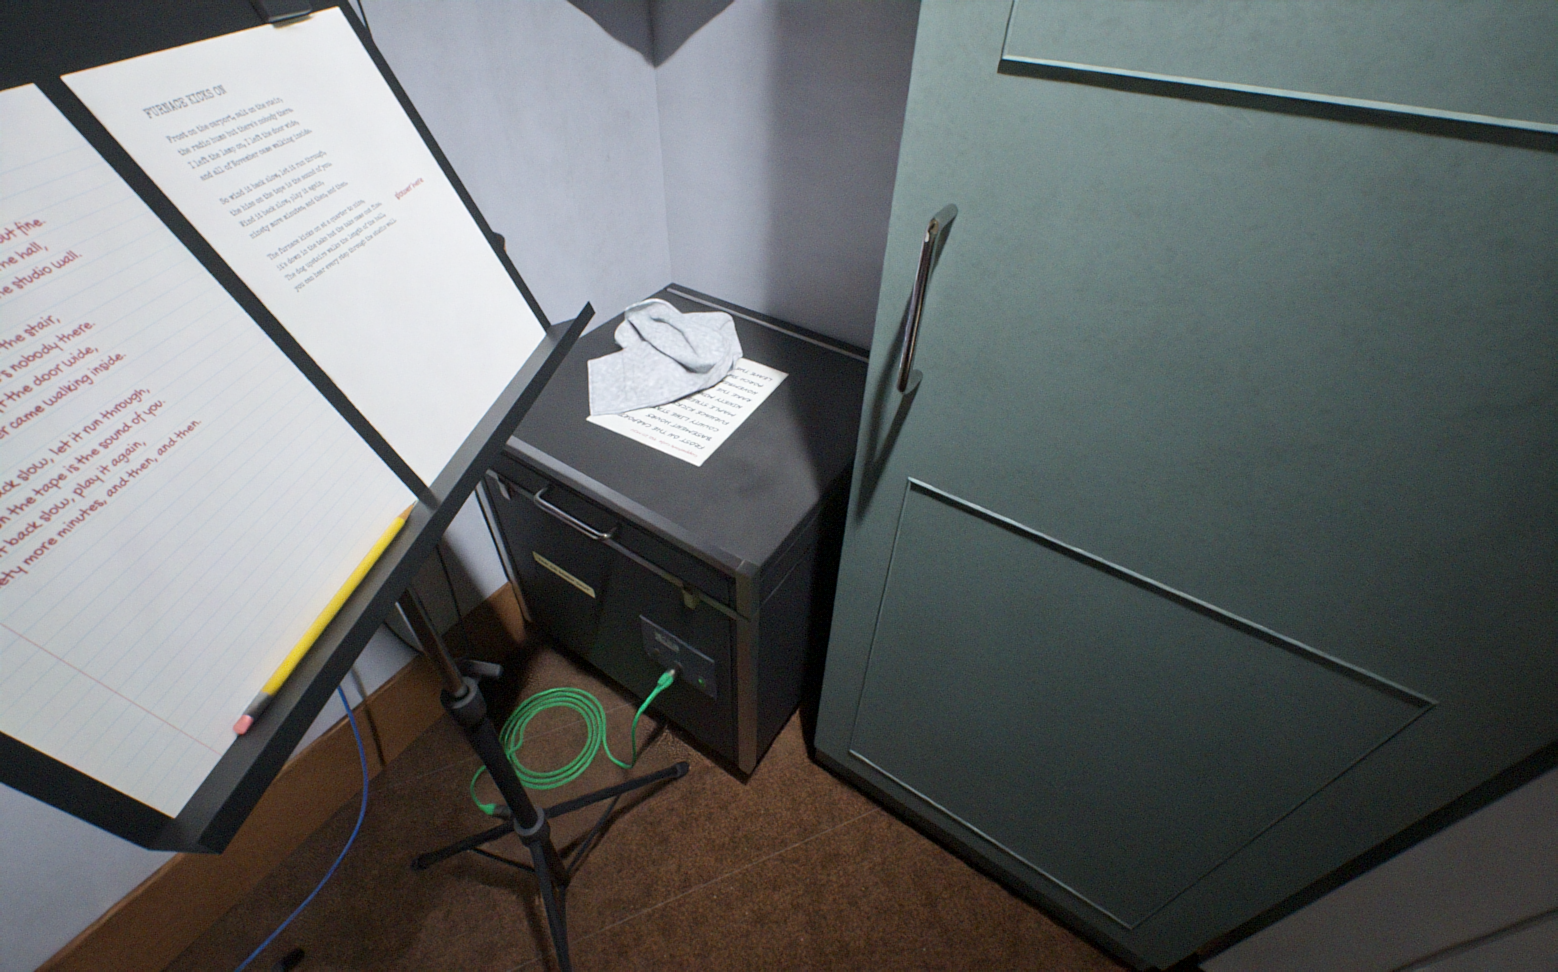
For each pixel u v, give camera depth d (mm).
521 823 892
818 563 1063
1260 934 928
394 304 487
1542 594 460
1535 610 468
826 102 1046
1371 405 456
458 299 547
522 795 853
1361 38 366
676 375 1135
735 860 1173
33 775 279
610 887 1141
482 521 1266
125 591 315
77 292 318
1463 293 399
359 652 364
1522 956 711
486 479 1149
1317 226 421
